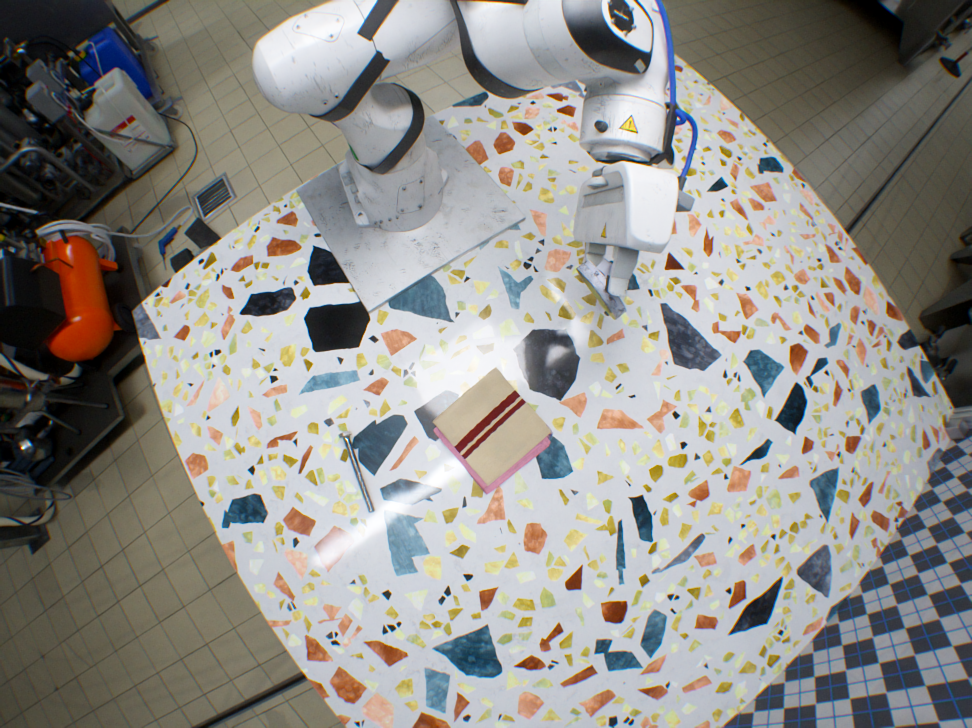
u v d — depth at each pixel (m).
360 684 0.506
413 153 0.524
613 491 0.586
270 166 1.683
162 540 1.281
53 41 1.364
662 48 0.298
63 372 1.234
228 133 1.748
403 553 0.561
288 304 0.649
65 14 1.309
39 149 1.121
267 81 0.322
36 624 1.134
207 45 1.975
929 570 0.429
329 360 0.628
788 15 2.210
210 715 1.107
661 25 0.291
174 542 1.282
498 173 0.712
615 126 0.325
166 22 2.098
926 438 0.599
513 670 0.518
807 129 1.845
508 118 0.748
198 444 0.591
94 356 1.120
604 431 0.607
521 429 0.594
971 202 1.817
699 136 0.755
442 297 0.653
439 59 1.860
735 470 0.591
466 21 0.316
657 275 0.669
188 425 0.597
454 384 0.621
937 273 1.640
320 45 0.311
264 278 0.660
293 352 0.630
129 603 1.203
